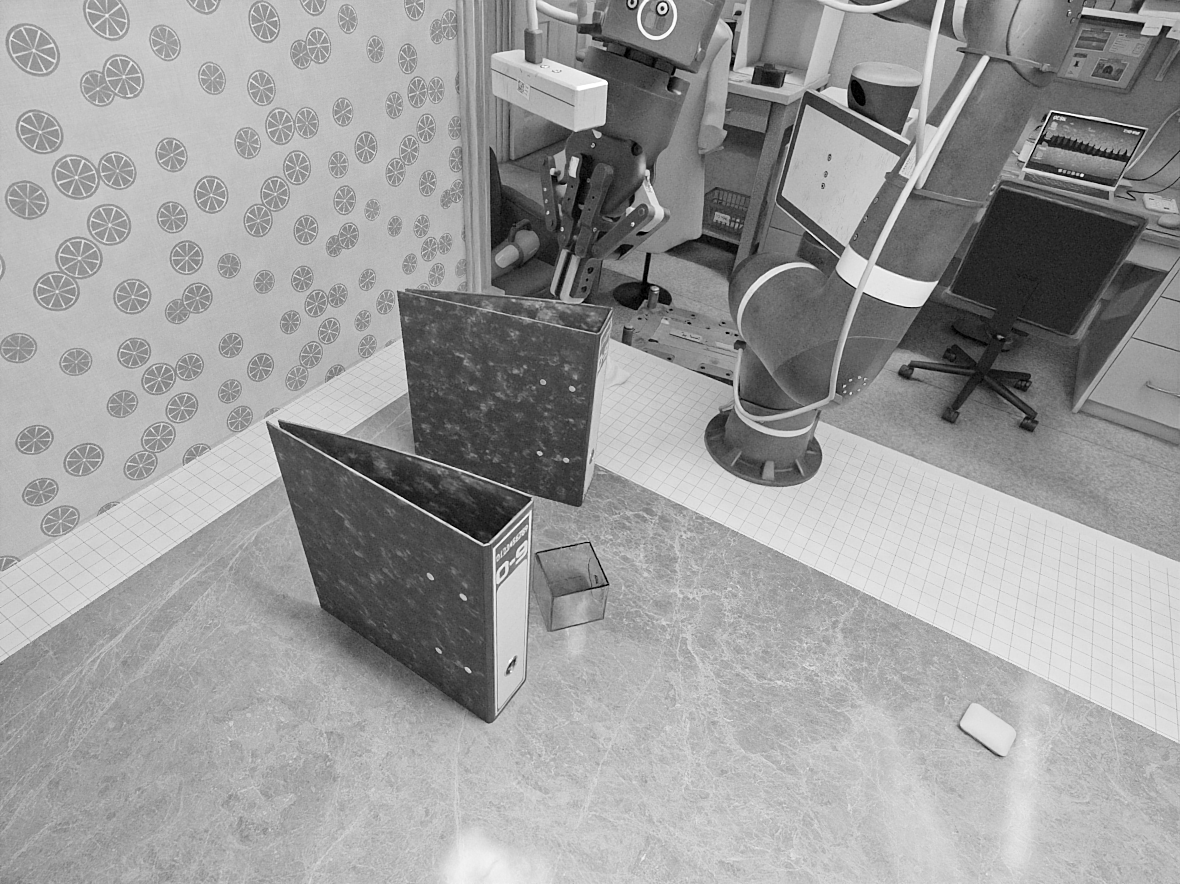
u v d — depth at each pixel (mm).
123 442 972
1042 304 2257
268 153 982
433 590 675
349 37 1018
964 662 891
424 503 695
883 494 1135
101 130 792
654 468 1146
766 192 3122
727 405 1154
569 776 745
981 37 607
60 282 820
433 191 1304
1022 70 603
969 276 2366
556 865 678
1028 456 2517
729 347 2455
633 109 442
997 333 2397
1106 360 2609
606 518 1046
